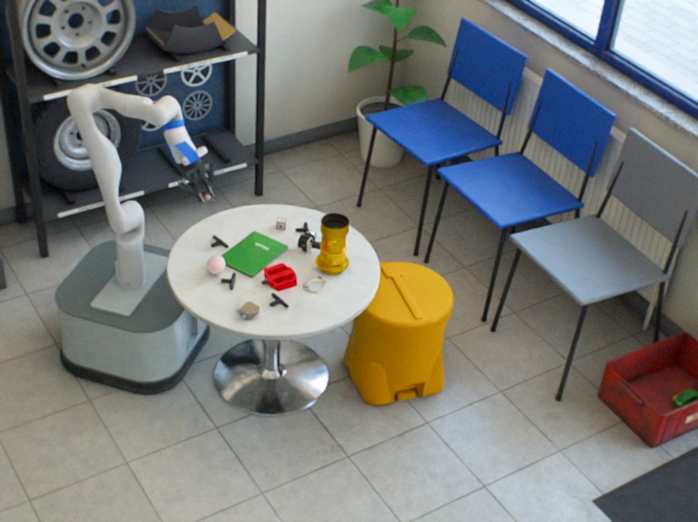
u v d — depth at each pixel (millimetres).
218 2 4616
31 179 4248
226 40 4526
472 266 4627
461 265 4628
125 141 4490
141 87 4643
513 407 3971
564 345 4260
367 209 4914
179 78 4722
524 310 4416
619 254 3988
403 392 3957
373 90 5375
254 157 4827
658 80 4113
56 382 3924
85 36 4138
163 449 3704
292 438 3781
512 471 3725
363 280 3668
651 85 4123
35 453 3654
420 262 4626
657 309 4028
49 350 4054
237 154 4838
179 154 3485
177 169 4678
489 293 4267
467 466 3730
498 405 3974
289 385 3955
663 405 4021
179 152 3482
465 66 4678
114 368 3867
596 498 3652
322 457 3721
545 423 3916
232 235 3823
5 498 3497
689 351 4121
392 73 4984
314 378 4004
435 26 5103
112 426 3772
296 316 3499
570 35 4425
